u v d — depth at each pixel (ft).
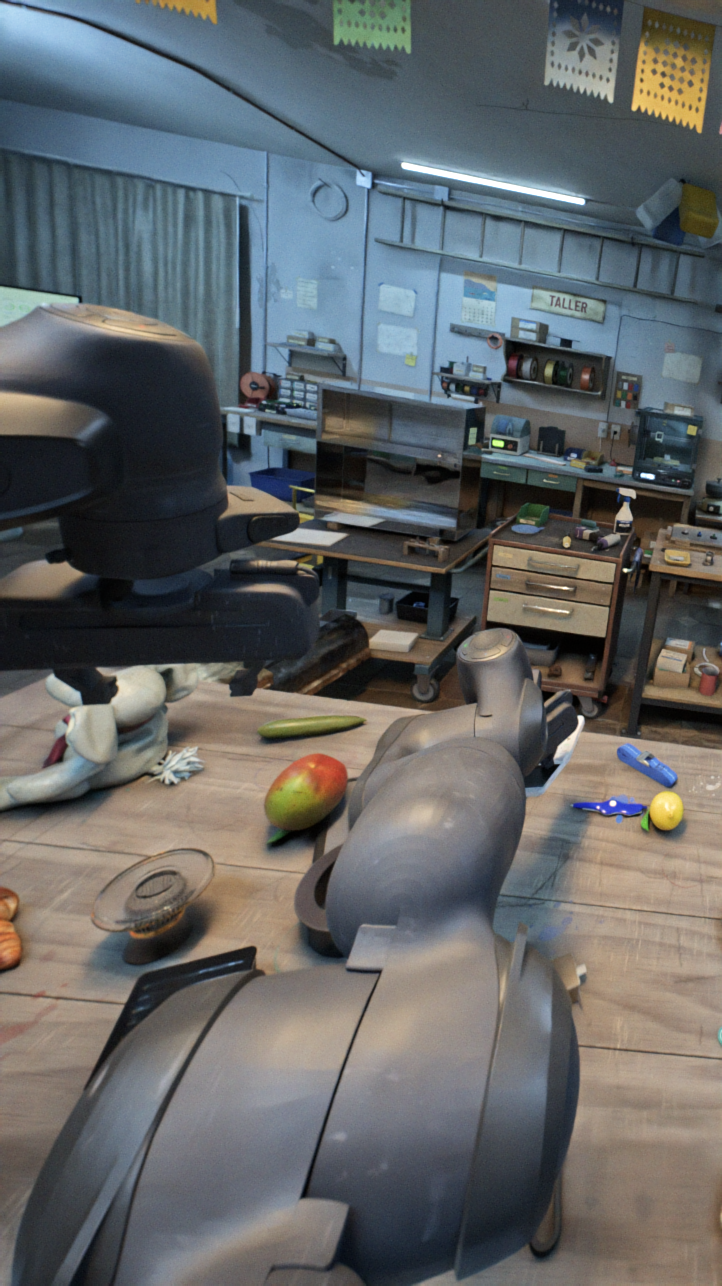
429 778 1.162
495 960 0.972
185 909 2.438
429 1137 0.770
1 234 12.347
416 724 2.005
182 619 1.408
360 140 10.432
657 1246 1.738
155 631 1.389
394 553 7.367
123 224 12.386
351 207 12.768
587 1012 2.327
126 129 12.274
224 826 2.848
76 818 2.751
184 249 12.559
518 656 2.220
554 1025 0.913
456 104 8.008
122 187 12.232
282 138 11.206
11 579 1.275
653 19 3.973
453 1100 0.800
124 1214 0.658
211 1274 0.638
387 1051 0.816
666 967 2.559
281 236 12.840
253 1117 0.734
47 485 1.031
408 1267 0.736
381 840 1.010
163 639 1.404
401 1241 0.730
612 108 7.240
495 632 2.272
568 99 7.212
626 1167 1.896
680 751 4.047
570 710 2.763
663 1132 2.001
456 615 8.967
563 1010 0.950
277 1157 0.717
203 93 9.448
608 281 13.311
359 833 1.035
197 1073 0.759
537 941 2.570
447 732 1.981
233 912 2.460
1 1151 1.691
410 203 12.796
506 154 9.737
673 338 13.643
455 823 1.062
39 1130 1.745
